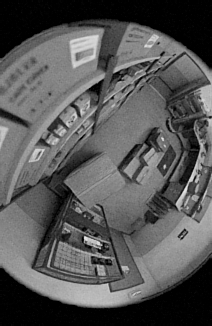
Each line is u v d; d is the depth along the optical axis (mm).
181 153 2465
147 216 2320
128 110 2039
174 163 2446
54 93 235
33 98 174
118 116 2027
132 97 2006
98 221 1607
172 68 1100
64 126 659
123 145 2126
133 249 1729
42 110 260
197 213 1084
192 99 1135
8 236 354
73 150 1460
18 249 326
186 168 2336
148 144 2056
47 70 120
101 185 1348
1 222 406
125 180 2238
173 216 1751
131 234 2476
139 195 2360
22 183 486
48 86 182
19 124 202
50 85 185
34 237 675
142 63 591
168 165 2400
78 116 664
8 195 288
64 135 669
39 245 620
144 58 279
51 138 519
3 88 54
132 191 2308
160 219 2070
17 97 117
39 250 534
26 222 775
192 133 2079
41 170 672
